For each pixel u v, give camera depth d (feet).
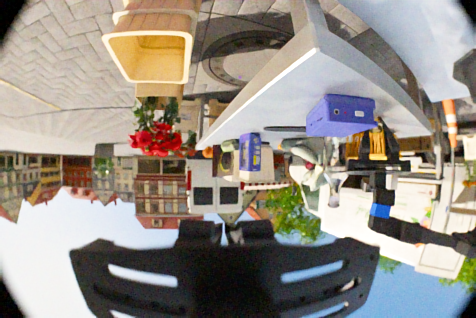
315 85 0.630
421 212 6.429
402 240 0.628
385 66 2.347
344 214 13.127
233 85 4.323
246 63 3.197
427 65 0.632
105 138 13.864
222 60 3.076
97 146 18.163
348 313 0.175
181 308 0.193
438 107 3.002
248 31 2.180
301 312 0.167
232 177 4.373
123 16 0.727
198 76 3.751
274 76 0.629
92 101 4.315
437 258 4.055
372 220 0.837
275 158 40.222
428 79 0.784
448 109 2.098
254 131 1.828
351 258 0.185
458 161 4.058
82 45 1.648
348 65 0.442
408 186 3.514
